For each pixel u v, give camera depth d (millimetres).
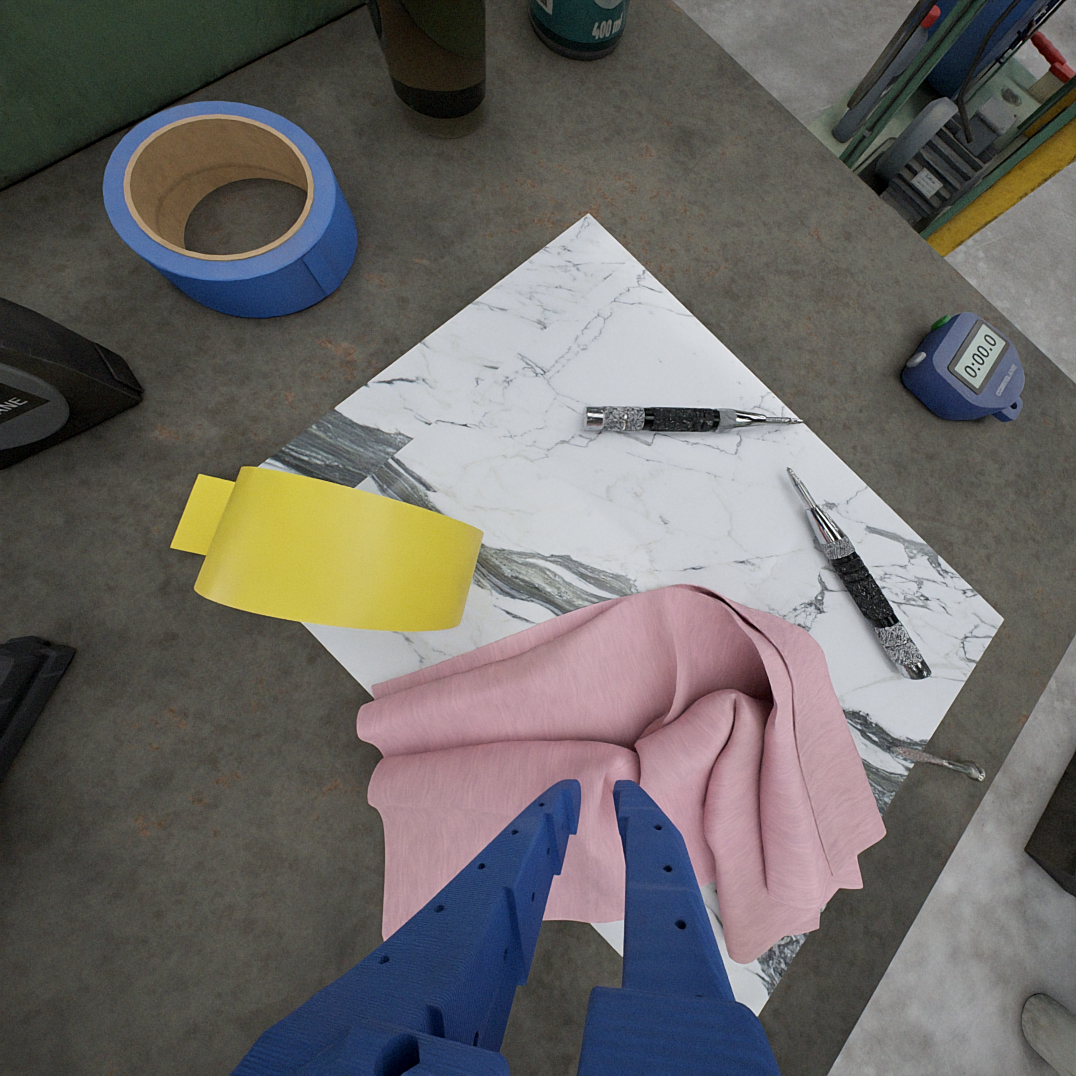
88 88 167
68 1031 129
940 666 190
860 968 164
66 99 165
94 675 146
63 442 158
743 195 225
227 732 149
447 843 150
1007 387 202
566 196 209
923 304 229
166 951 136
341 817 149
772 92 1408
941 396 206
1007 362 205
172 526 158
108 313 168
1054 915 1045
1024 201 1487
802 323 215
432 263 192
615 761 138
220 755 147
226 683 151
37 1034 128
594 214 209
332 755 152
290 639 157
